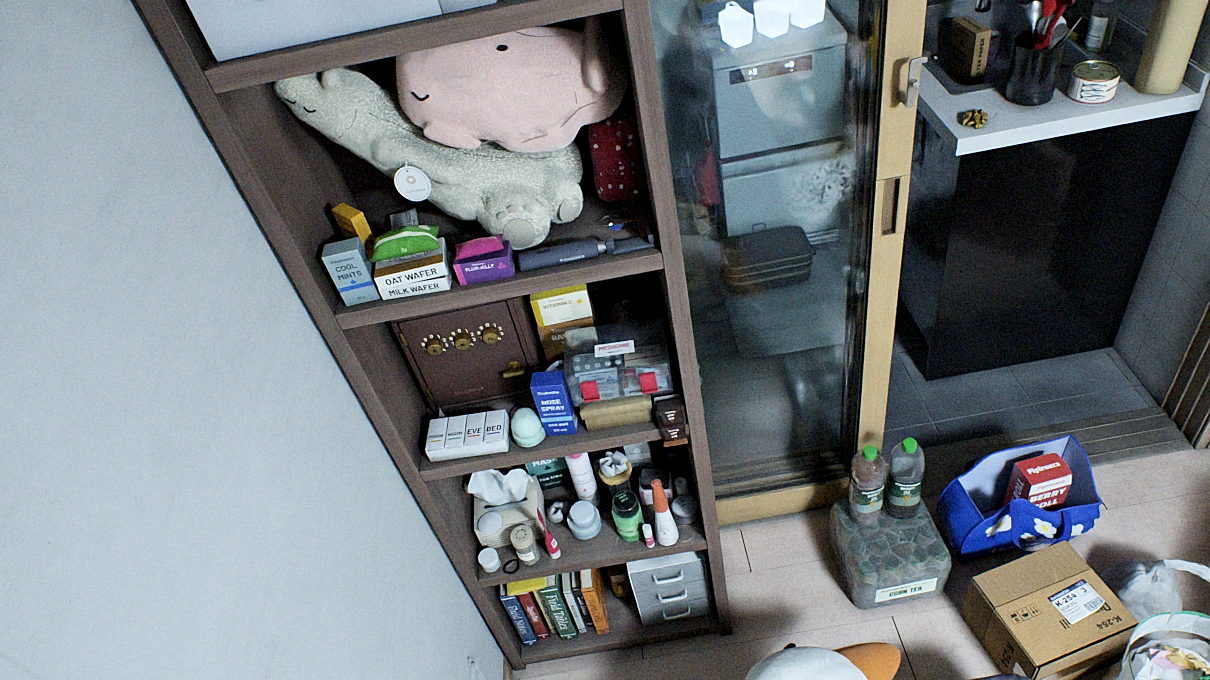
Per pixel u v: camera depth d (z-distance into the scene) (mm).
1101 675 1776
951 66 2481
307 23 925
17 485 612
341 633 1122
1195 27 1782
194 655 788
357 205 1395
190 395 866
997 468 2002
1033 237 2127
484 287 1187
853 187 1519
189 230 925
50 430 657
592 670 1986
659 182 1091
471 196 1188
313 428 1157
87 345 720
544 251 1178
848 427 2069
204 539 842
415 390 1533
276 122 1118
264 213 1067
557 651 1975
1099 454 2182
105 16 837
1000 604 1759
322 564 1104
